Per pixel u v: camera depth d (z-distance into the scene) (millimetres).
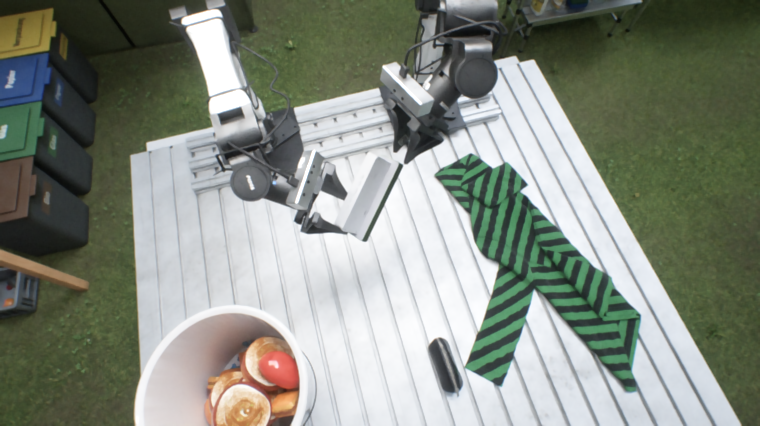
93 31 2320
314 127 1172
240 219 1062
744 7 2539
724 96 2277
